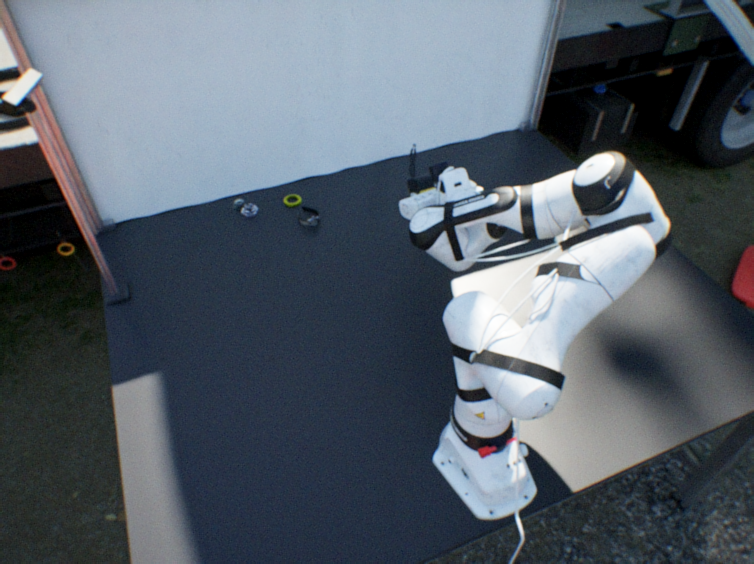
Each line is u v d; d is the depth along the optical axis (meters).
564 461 1.177
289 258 1.611
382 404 1.274
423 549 1.054
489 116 2.014
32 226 2.252
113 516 1.829
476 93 1.922
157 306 1.483
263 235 1.681
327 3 1.524
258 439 1.213
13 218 2.242
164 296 1.508
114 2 1.332
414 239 1.218
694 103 2.882
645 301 1.492
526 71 1.941
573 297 0.881
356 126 1.826
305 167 1.861
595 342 1.397
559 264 0.899
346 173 1.903
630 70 2.394
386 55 1.701
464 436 1.077
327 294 1.512
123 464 1.173
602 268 0.871
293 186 1.852
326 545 1.059
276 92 1.640
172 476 1.155
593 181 0.913
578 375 1.328
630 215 0.882
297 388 1.304
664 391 1.296
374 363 1.353
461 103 1.931
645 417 1.249
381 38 1.657
